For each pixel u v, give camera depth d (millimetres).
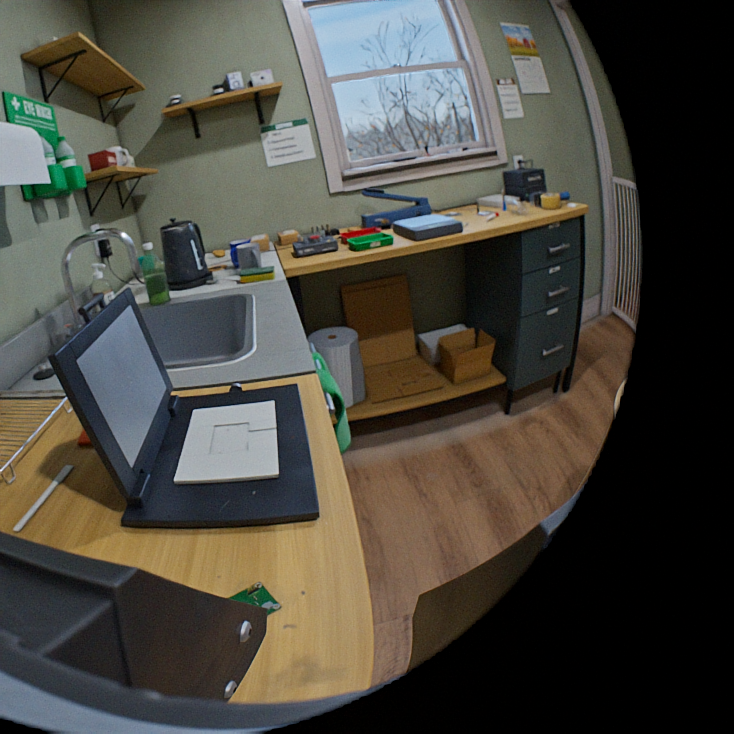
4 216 943
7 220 953
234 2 1694
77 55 1192
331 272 1849
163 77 1853
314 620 196
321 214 1808
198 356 1166
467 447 1188
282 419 466
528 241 1068
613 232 1193
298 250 1389
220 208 1918
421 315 1771
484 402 1391
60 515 386
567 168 1371
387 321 1749
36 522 378
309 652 166
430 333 1691
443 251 1686
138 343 519
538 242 1054
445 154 1556
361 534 1025
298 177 1801
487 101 1459
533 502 703
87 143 1552
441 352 1463
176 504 360
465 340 1457
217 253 1772
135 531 347
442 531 870
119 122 1949
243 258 1328
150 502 371
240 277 1227
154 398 501
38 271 1055
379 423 1584
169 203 1972
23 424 623
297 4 1625
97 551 325
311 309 1907
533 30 1250
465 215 1387
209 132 1858
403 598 690
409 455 1307
